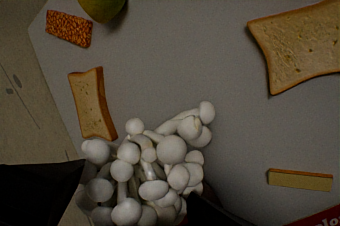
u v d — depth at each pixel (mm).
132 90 380
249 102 285
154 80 351
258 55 259
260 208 323
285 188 292
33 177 98
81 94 430
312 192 271
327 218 263
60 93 492
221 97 304
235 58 276
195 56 304
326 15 189
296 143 267
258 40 239
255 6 240
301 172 270
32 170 103
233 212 352
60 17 396
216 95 307
